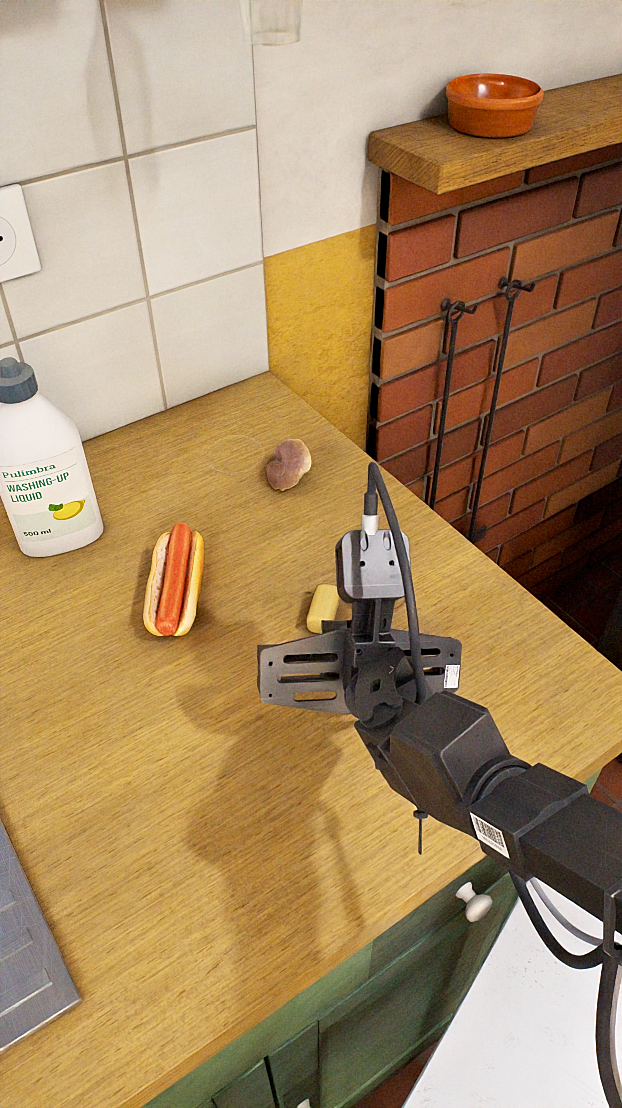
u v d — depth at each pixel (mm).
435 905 668
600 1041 334
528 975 611
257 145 839
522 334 1266
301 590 773
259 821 608
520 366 1320
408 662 528
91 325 854
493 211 1063
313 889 571
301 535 826
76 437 739
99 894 570
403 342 1115
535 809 363
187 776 636
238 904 564
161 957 539
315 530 831
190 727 667
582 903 328
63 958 537
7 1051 498
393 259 1012
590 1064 567
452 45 910
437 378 1206
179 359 946
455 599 763
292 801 620
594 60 1048
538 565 1826
